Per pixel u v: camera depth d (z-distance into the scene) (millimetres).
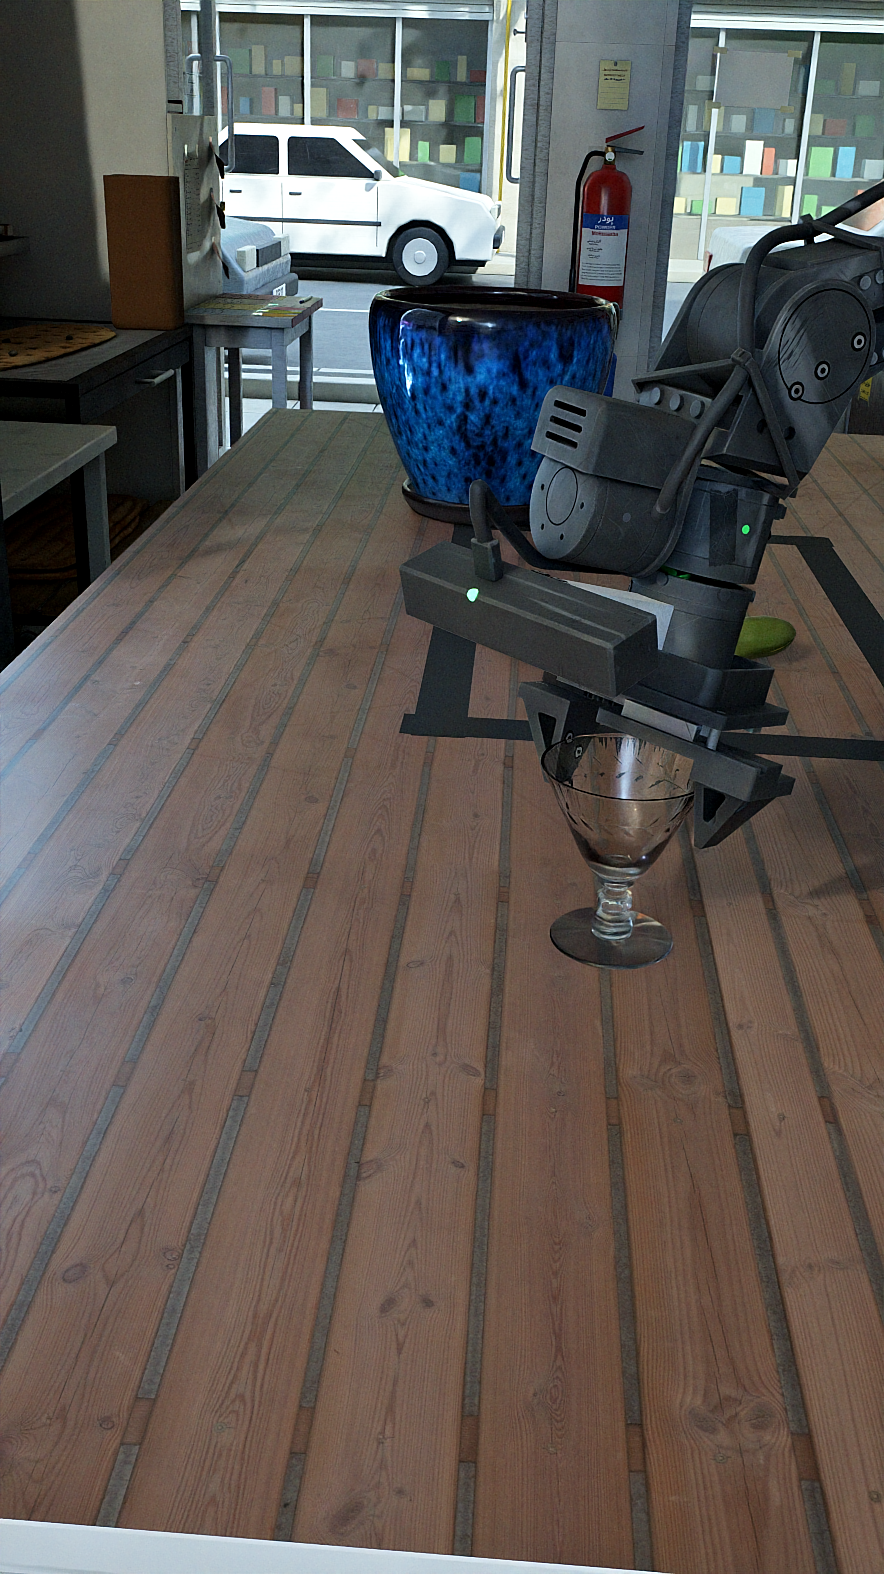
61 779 927
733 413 649
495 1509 445
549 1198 576
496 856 848
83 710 1036
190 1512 440
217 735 1002
